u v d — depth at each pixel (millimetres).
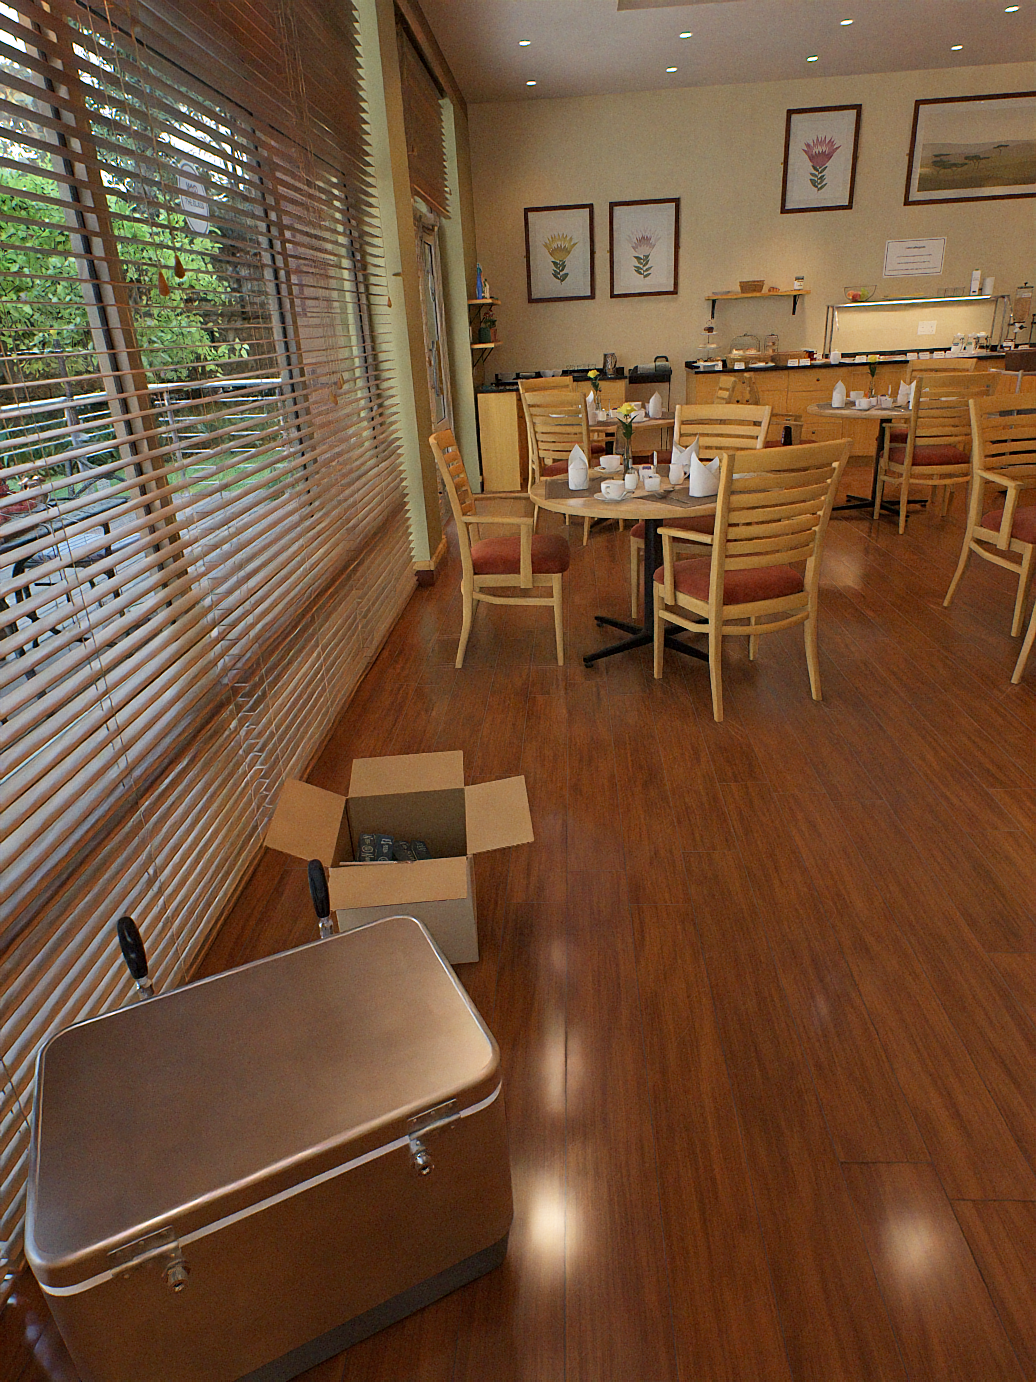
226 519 2215
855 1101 1555
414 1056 1171
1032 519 3560
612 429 5362
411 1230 1167
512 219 7524
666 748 2860
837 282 7590
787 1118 1530
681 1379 1164
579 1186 1431
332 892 1730
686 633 3879
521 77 6498
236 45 2361
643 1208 1390
